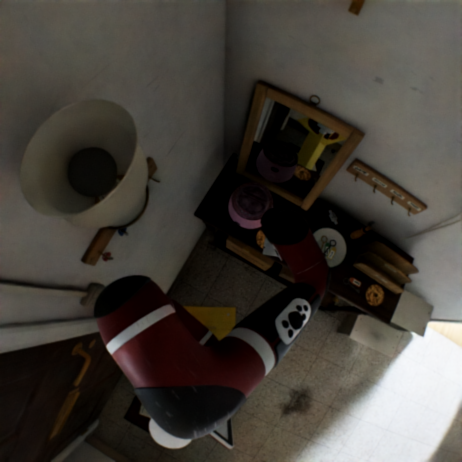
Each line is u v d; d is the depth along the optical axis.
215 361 0.325
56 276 0.520
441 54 0.349
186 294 1.849
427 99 0.459
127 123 0.264
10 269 0.375
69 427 1.098
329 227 1.052
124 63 0.376
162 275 1.403
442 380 1.723
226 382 0.310
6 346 0.411
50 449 0.932
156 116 0.567
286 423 1.677
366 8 0.360
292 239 0.564
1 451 0.516
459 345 1.778
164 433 0.404
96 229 0.590
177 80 0.551
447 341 1.789
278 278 1.672
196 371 0.296
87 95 0.350
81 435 1.365
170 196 0.928
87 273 0.647
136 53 0.384
